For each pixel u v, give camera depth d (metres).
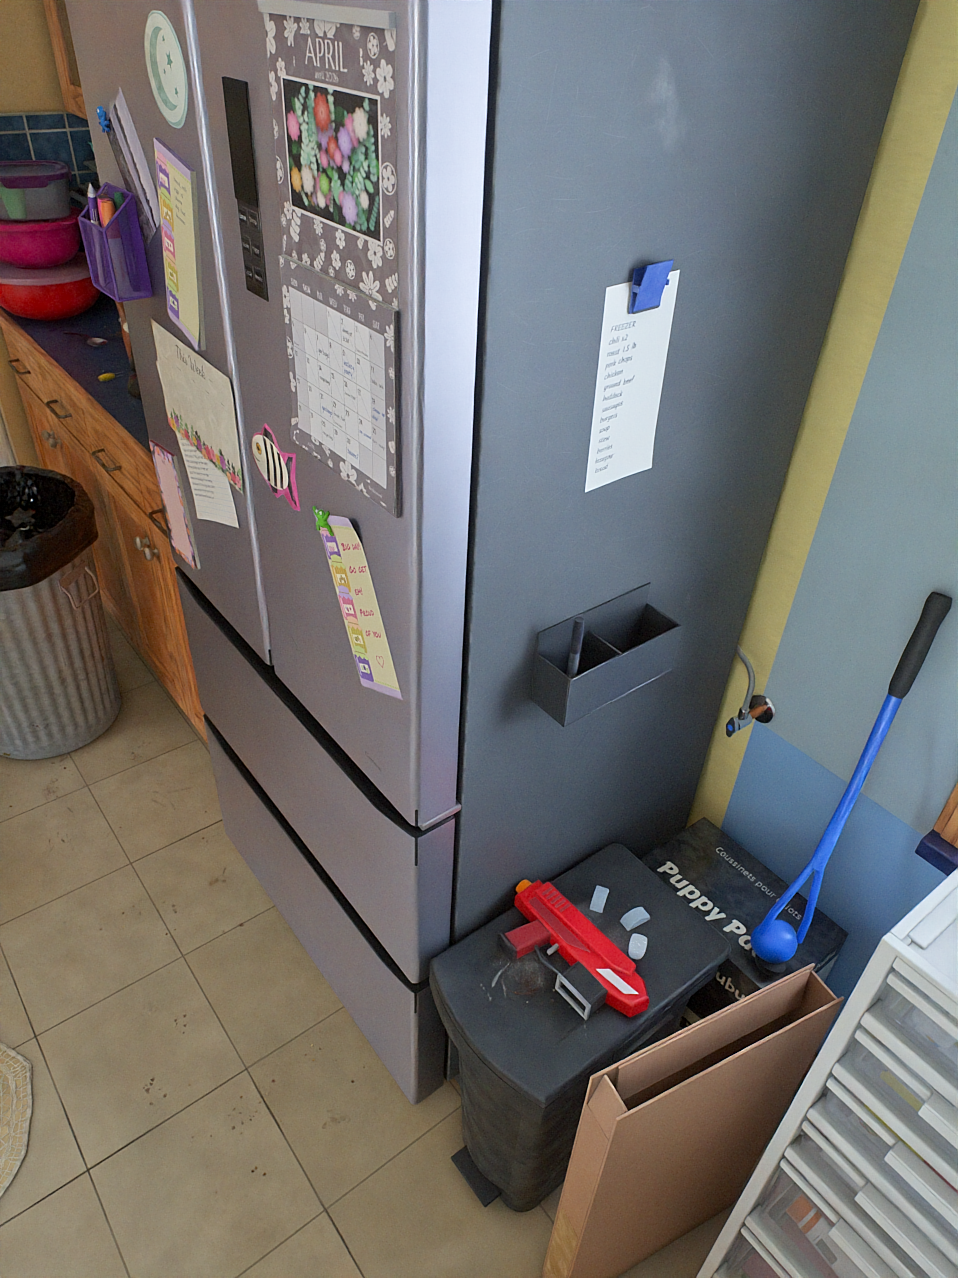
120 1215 1.508
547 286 0.813
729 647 1.435
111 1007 1.804
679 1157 1.228
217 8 0.825
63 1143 1.595
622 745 1.376
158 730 2.453
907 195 1.040
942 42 0.958
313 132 0.767
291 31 0.741
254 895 2.035
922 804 1.314
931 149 1.003
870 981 0.837
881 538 1.219
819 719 1.414
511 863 1.347
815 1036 1.195
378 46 0.659
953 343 1.056
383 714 1.085
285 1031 1.780
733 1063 1.097
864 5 0.882
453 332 0.773
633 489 1.054
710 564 1.260
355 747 1.200
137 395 1.987
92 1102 1.654
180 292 1.121
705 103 0.819
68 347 2.241
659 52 0.758
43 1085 1.674
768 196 0.938
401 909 1.277
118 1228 1.492
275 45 0.767
